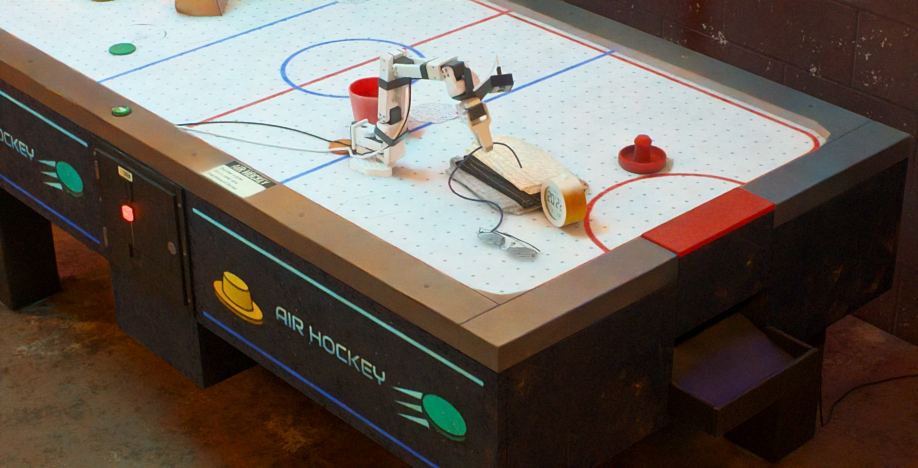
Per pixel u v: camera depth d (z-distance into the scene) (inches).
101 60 155.24
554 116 143.53
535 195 129.36
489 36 158.46
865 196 136.34
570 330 116.27
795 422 151.82
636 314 120.77
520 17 162.34
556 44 156.65
